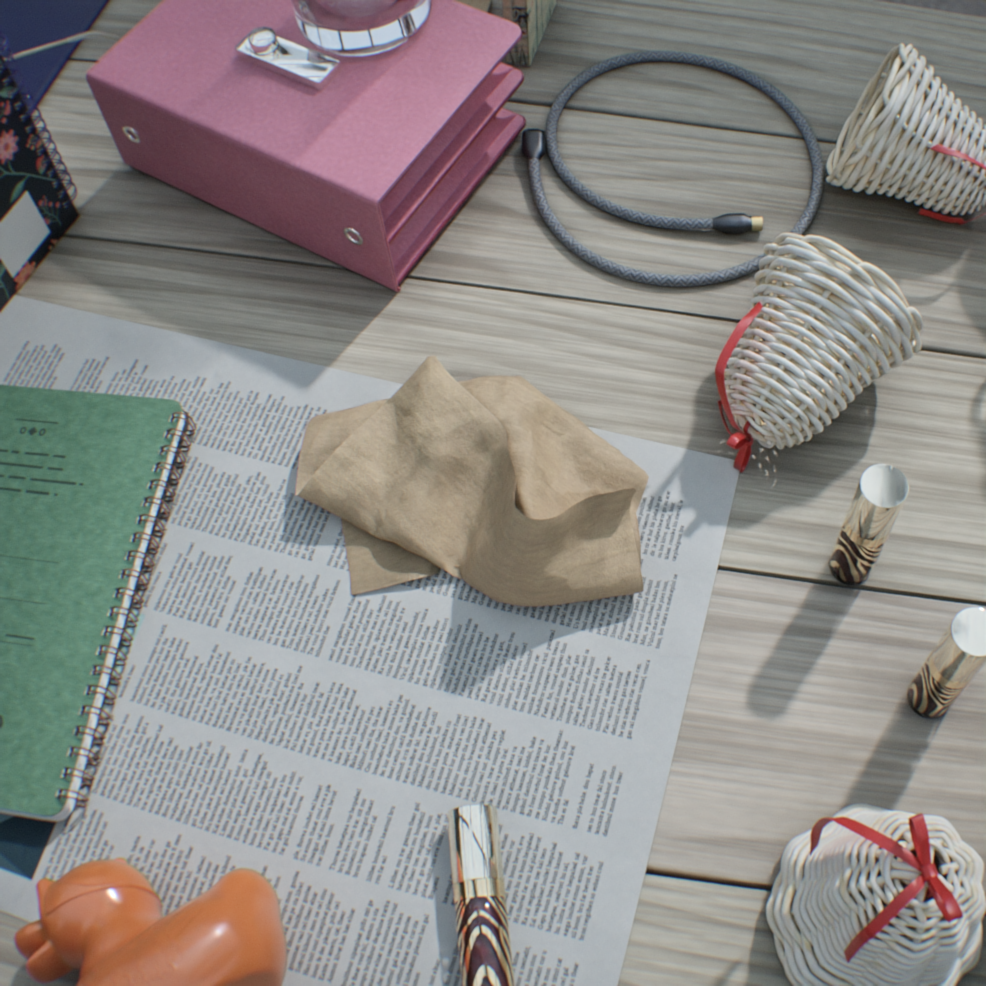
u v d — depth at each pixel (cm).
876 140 62.4
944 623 54.8
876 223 67.6
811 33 76.1
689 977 46.2
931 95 62.6
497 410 55.9
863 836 41.1
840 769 51.0
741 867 48.7
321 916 46.8
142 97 60.5
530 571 51.4
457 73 61.6
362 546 55.6
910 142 68.9
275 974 42.3
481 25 63.5
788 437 56.4
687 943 47.0
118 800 48.8
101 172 67.8
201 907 41.6
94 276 63.6
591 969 46.2
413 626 53.8
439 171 62.7
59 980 44.7
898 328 56.0
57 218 64.0
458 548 55.0
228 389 60.0
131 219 65.9
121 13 75.4
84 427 57.0
